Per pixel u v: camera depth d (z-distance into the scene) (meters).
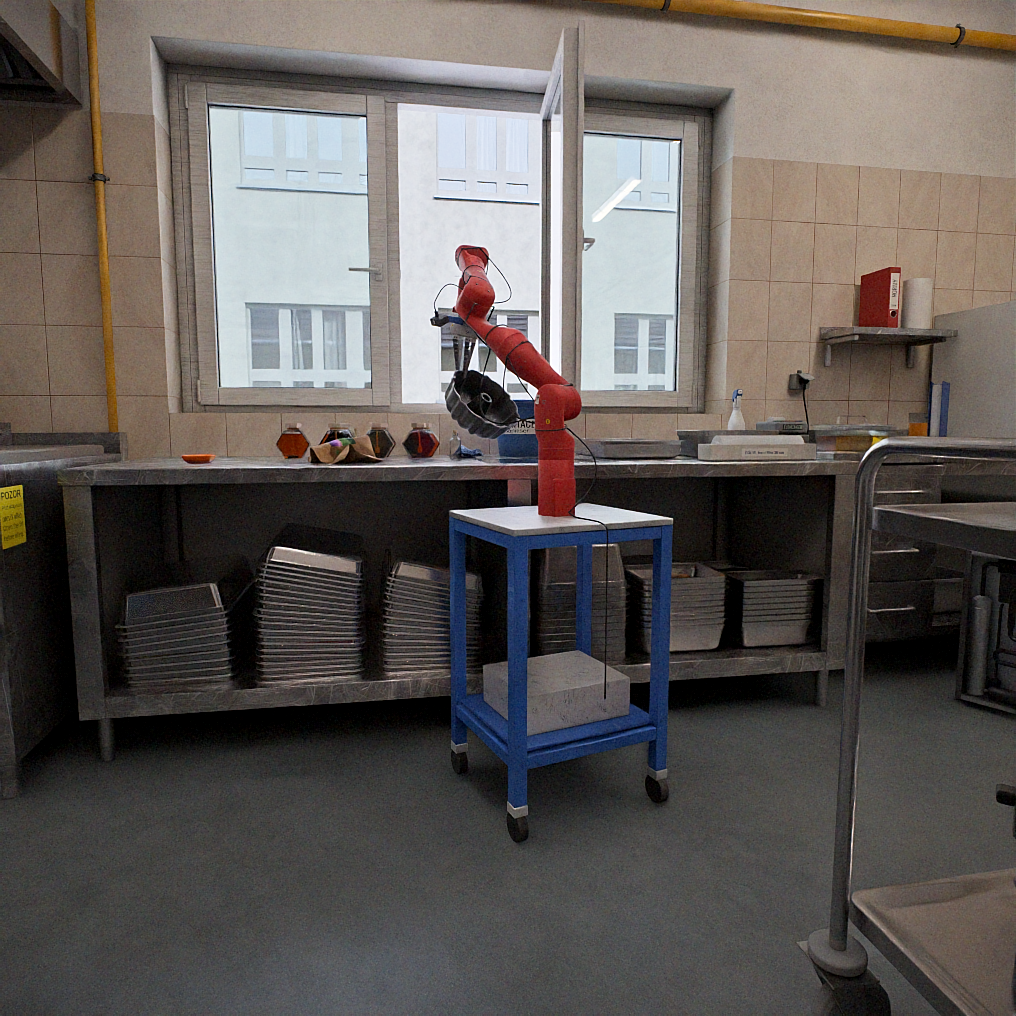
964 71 3.257
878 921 1.021
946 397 2.741
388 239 3.070
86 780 1.934
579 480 3.014
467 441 3.025
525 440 2.674
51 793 1.864
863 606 0.998
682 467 2.212
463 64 2.868
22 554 1.827
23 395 2.702
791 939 1.331
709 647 2.400
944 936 1.002
